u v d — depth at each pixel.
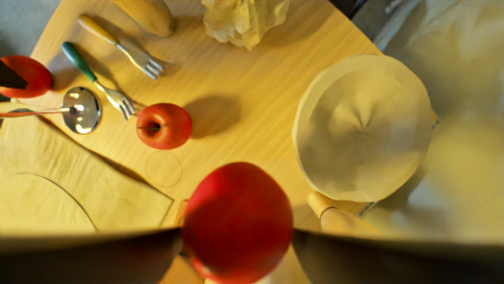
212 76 0.193
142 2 0.121
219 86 0.195
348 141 0.148
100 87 0.179
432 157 0.251
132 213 0.209
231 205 0.056
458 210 0.179
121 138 0.201
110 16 0.178
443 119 0.271
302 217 0.224
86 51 0.183
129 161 0.206
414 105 0.133
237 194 0.060
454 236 0.167
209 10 0.132
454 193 0.194
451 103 0.273
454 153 0.223
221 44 0.188
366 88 0.139
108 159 0.205
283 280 0.113
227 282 0.051
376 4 0.851
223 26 0.144
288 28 0.187
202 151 0.206
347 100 0.145
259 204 0.059
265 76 0.195
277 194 0.069
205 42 0.187
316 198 0.203
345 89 0.137
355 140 0.150
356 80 0.133
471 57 0.281
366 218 0.287
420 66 0.415
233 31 0.142
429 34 0.461
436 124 0.247
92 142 0.201
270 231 0.056
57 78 0.187
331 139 0.148
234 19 0.138
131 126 0.199
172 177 0.210
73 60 0.173
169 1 0.179
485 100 0.218
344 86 0.134
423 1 0.637
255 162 0.210
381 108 0.145
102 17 0.178
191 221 0.058
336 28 0.188
